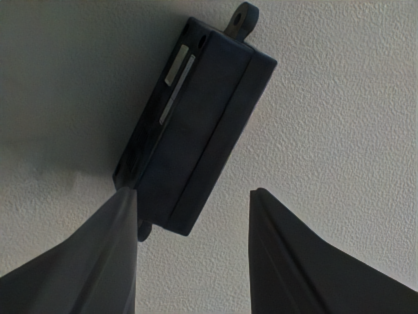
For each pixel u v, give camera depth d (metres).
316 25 0.265
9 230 0.264
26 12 0.235
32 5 0.234
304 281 0.071
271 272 0.087
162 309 0.296
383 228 0.311
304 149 0.284
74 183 0.264
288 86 0.272
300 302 0.070
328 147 0.287
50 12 0.237
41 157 0.256
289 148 0.282
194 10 0.250
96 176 0.265
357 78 0.278
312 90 0.275
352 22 0.268
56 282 0.069
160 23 0.249
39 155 0.256
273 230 0.089
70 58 0.245
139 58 0.252
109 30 0.245
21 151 0.253
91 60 0.247
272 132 0.277
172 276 0.291
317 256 0.078
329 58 0.272
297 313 0.072
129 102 0.257
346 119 0.284
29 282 0.069
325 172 0.291
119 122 0.259
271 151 0.281
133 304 0.103
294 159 0.285
